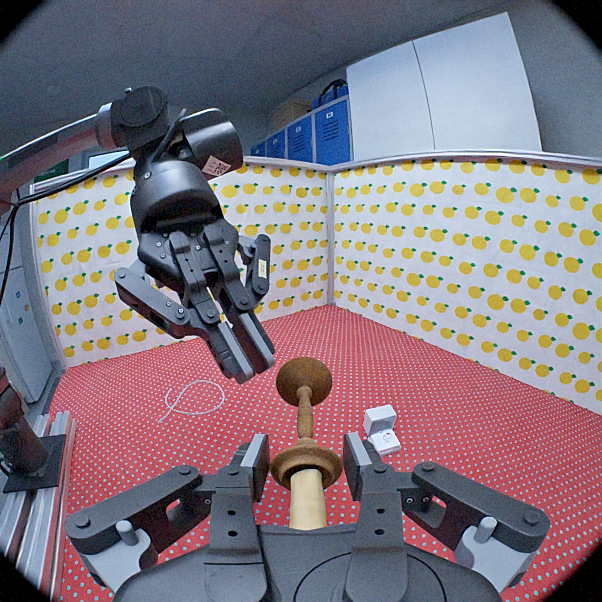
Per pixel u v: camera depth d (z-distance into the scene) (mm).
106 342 586
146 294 125
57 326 469
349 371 587
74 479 191
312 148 1239
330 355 666
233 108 2072
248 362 138
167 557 135
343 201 887
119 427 353
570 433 199
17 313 924
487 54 299
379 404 461
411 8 493
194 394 496
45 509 98
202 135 180
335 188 905
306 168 842
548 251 329
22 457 124
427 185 587
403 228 698
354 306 956
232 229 185
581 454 145
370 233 816
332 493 271
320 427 412
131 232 571
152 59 858
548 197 293
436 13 469
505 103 354
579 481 109
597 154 284
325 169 867
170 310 129
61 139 111
